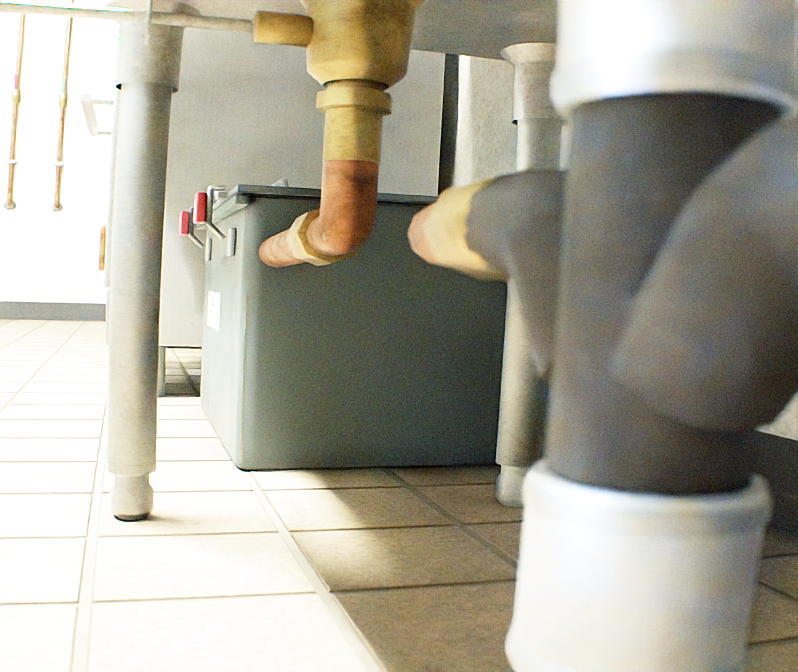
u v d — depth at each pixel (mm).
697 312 213
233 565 639
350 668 469
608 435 248
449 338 1017
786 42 237
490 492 910
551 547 258
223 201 1054
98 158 3915
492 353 1034
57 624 506
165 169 730
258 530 736
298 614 547
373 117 633
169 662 464
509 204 319
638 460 244
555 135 814
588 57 245
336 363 982
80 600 553
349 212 635
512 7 684
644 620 242
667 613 241
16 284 3870
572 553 251
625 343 239
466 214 353
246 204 923
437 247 395
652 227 239
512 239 310
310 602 570
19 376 1748
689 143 234
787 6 237
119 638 492
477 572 646
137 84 704
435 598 587
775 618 558
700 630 243
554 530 257
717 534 239
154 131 713
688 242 211
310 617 543
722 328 211
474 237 348
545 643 259
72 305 3945
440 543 719
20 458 971
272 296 954
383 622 540
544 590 260
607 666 246
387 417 1006
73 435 1130
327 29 610
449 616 554
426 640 513
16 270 3864
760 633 531
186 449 1075
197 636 503
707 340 215
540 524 262
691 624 243
